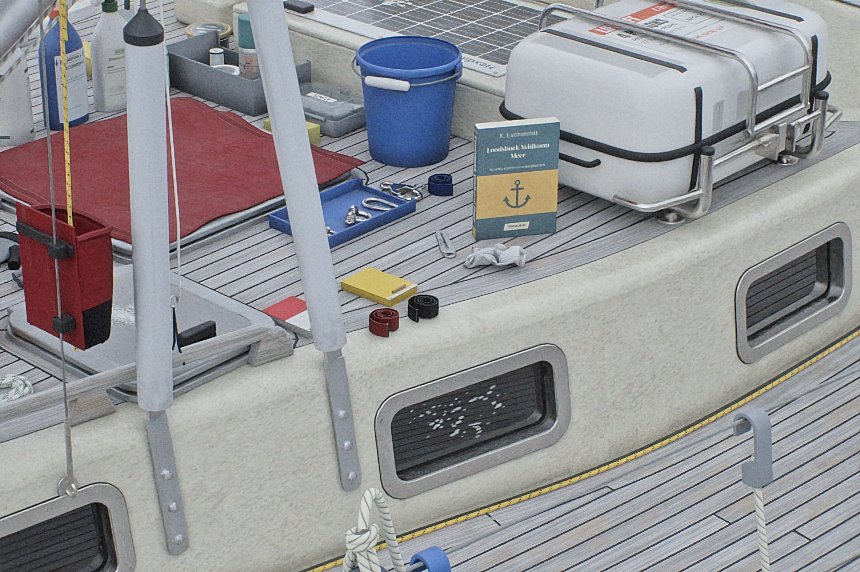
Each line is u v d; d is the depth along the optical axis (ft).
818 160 12.370
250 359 9.860
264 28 9.060
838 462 11.107
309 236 9.501
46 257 8.703
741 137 11.565
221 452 9.637
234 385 9.686
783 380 11.953
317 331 9.732
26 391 9.513
